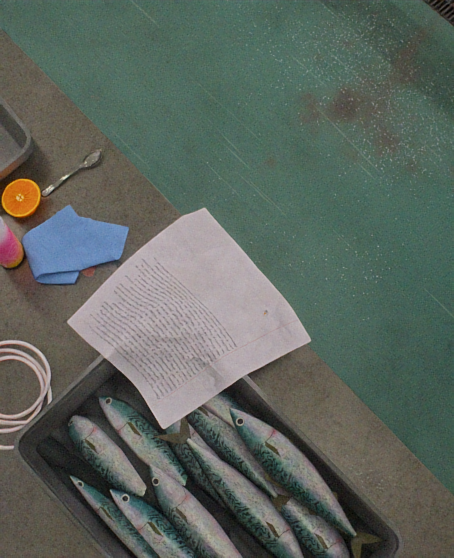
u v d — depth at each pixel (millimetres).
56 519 1230
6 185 1394
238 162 2332
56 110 1437
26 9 2491
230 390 1280
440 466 2081
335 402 1286
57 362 1304
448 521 1229
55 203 1384
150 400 1268
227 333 1252
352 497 1198
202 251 1358
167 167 2327
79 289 1340
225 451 1239
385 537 1197
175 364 1266
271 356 1265
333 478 1208
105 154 1411
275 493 1224
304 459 1193
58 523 1228
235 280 1340
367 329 2190
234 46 2447
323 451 1263
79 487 1228
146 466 1244
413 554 1215
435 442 2099
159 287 1307
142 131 2361
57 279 1335
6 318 1325
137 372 1270
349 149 2346
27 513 1232
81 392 1252
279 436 1202
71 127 1427
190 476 1236
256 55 2438
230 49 2444
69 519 1161
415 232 2272
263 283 1354
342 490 1211
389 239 2265
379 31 2467
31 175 1400
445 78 2419
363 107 2387
